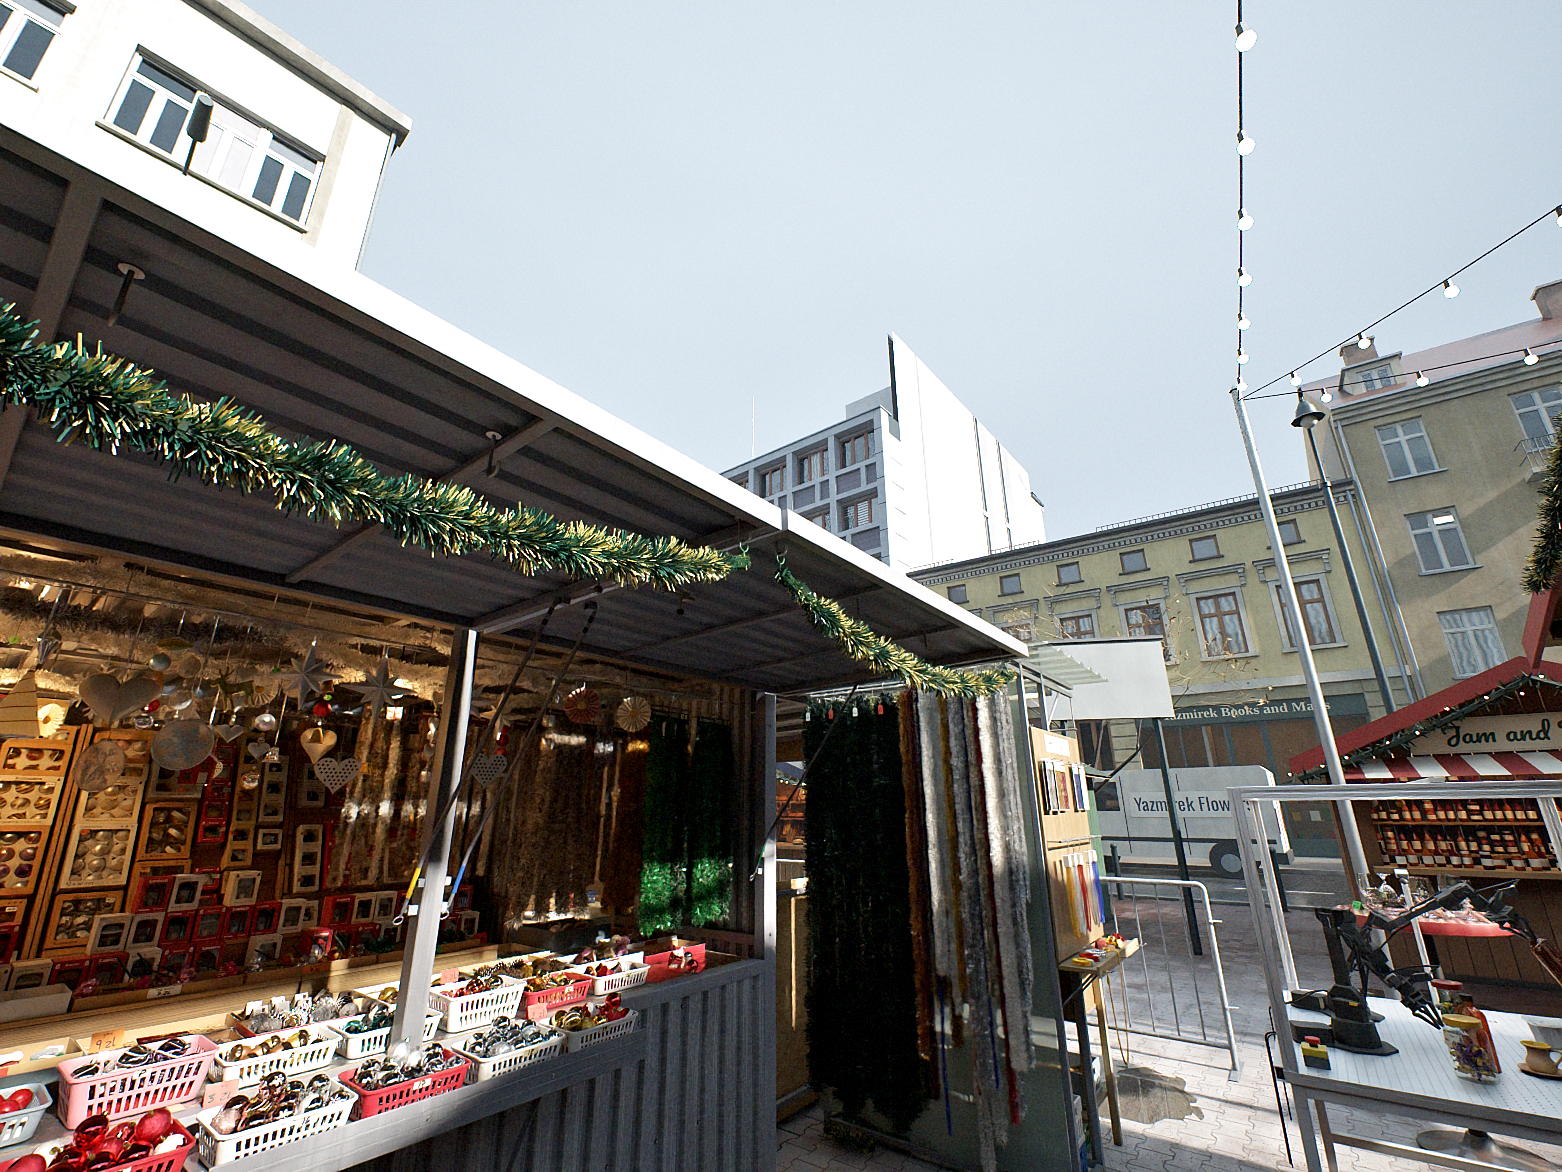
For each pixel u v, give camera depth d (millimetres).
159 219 641
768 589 1836
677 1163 2321
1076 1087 3132
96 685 1503
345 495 748
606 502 1302
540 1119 1960
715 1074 2514
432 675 2286
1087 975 3412
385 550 1521
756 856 3008
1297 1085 2089
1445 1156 2644
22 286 754
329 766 2145
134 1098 1379
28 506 1291
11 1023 1650
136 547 1430
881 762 3444
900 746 3371
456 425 1042
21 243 698
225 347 875
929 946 3198
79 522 1349
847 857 3465
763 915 2907
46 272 717
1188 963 6963
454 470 1163
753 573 1743
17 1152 1223
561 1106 2033
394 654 2959
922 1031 2957
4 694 3125
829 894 3403
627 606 1946
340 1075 1526
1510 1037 2383
